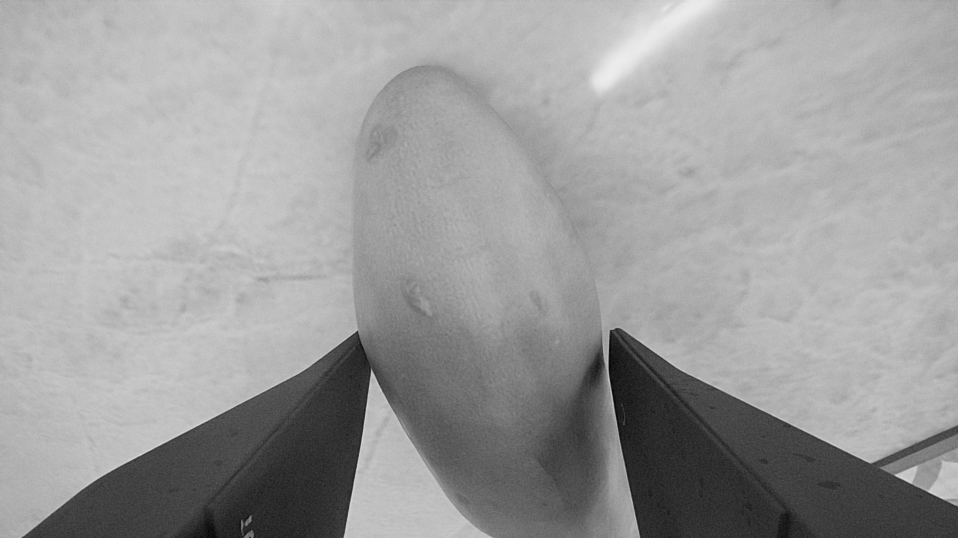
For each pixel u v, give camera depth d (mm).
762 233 133
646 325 153
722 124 119
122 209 146
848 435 172
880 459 177
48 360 185
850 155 120
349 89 122
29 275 163
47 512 247
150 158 137
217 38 118
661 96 117
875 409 164
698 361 159
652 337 156
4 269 163
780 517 59
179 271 157
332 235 145
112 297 166
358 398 119
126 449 212
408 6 111
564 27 111
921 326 145
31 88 129
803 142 120
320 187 137
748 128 119
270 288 158
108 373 186
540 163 128
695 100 117
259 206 142
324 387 98
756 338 152
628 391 112
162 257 155
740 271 140
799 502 60
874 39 107
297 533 86
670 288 145
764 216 131
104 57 123
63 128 134
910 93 112
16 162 141
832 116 116
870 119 116
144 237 151
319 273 153
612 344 125
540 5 109
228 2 114
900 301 141
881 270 136
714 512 75
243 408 87
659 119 120
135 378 187
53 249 157
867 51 108
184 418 197
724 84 114
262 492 74
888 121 116
